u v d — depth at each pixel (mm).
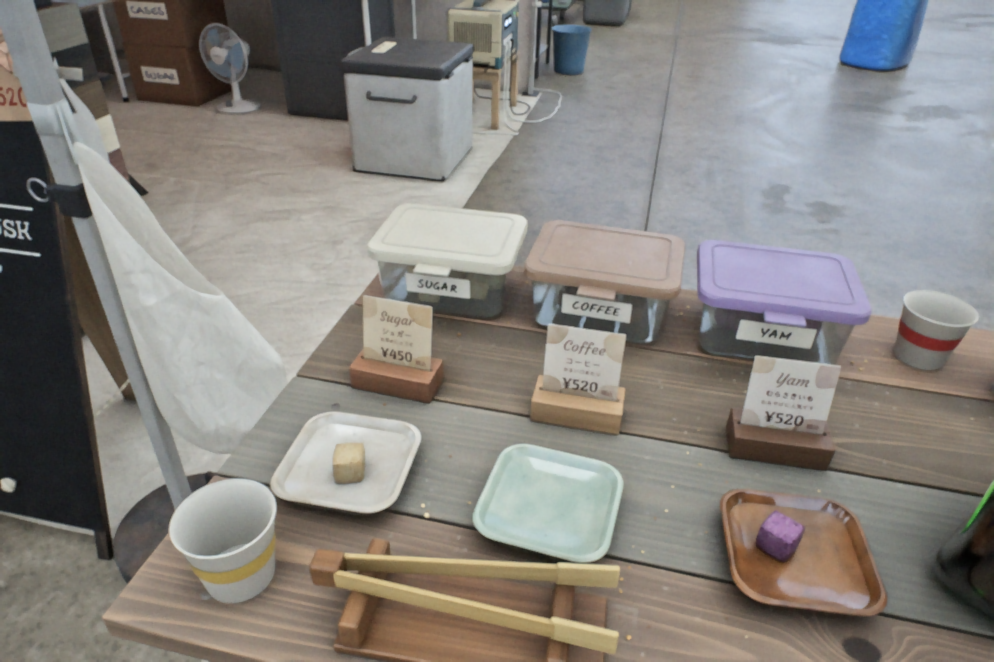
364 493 451
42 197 1026
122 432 1536
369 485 457
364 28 3037
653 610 390
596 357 501
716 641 376
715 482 472
